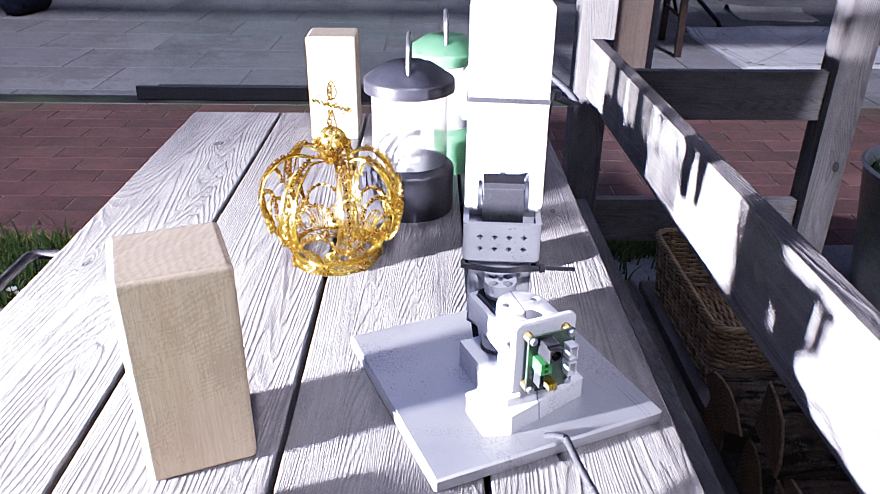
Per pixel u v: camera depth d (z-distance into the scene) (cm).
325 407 52.1
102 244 74.1
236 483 45.6
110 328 60.7
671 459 47.9
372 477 46.2
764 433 87.6
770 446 86.0
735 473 103.2
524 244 51.2
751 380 101.9
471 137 48.7
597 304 64.9
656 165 91.5
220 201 84.0
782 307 58.8
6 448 48.2
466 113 63.1
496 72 46.8
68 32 424.5
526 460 47.0
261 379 54.9
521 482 46.0
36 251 73.9
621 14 287.8
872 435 47.0
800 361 56.0
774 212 63.7
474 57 46.5
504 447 47.2
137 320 40.6
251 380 54.8
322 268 68.0
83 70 347.2
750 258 64.7
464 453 46.6
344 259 71.8
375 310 63.6
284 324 61.5
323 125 102.5
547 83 47.0
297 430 50.0
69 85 323.5
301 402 52.6
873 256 158.9
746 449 98.0
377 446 48.7
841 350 50.5
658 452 48.5
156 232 44.9
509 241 51.2
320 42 97.5
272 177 90.6
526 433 48.3
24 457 47.5
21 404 52.1
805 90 135.2
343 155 68.2
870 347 47.2
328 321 62.0
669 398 88.5
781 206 145.6
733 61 375.4
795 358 56.8
